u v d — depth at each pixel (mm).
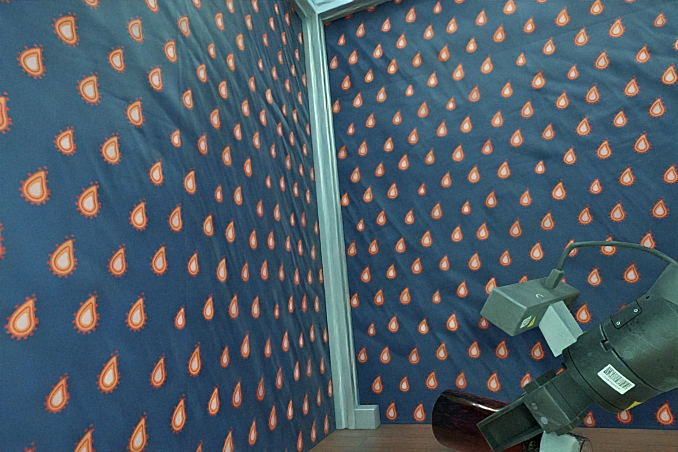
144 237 465
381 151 931
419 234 875
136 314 441
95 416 385
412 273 870
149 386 443
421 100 914
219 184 606
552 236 786
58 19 413
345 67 992
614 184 763
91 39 443
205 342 530
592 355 323
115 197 439
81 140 413
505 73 858
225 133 640
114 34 472
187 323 506
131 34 496
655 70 765
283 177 795
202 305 535
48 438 347
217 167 608
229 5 710
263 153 738
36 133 374
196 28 614
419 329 849
